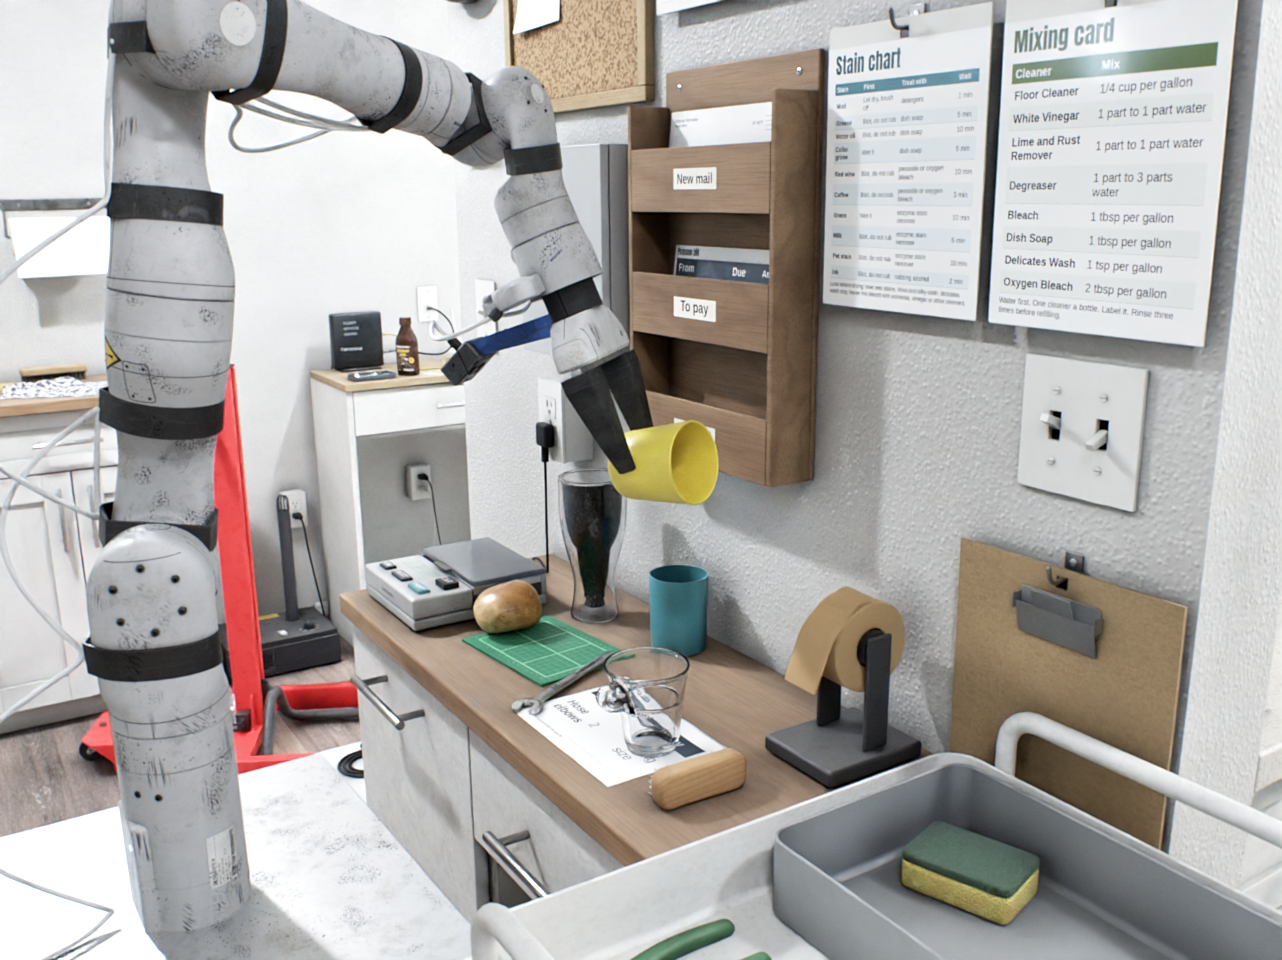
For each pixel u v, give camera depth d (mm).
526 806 1205
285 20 828
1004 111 948
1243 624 923
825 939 857
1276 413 886
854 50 1082
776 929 898
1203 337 829
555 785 1102
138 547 856
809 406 1220
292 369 3646
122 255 827
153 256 824
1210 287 837
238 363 3551
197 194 843
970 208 992
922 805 1001
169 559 862
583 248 1075
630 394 1153
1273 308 854
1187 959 844
